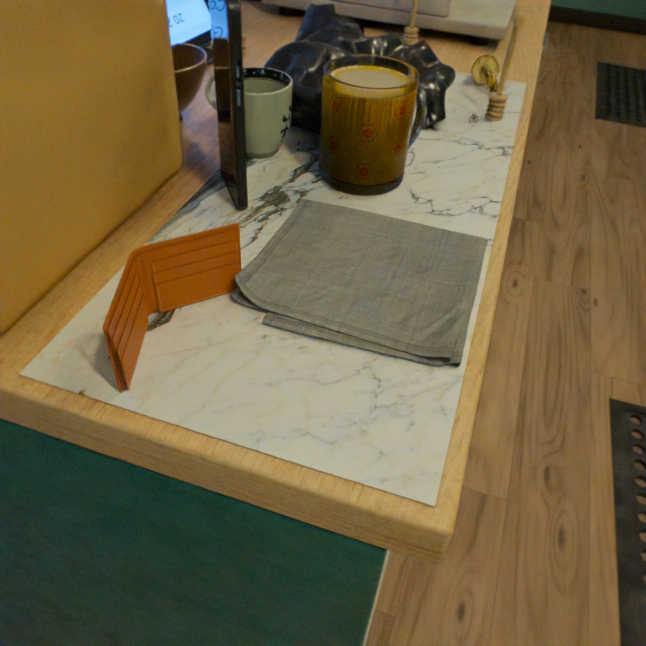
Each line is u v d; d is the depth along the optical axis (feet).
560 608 3.874
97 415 1.140
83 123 1.319
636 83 10.979
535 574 4.037
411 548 1.061
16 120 1.142
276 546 1.222
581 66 11.573
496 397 5.193
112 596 1.766
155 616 1.754
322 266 1.485
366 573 1.172
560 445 4.845
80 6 1.219
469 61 2.687
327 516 1.084
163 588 1.585
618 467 4.692
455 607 3.851
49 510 1.498
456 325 1.312
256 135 1.813
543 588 3.968
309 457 1.088
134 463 1.193
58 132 1.255
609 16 13.332
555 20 13.727
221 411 1.156
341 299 1.395
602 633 3.767
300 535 1.160
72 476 1.327
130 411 1.149
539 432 4.933
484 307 1.428
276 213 1.678
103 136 1.404
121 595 1.733
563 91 10.547
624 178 8.265
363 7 2.881
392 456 1.098
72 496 1.396
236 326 1.333
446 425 1.157
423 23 2.839
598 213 7.539
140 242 1.553
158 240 1.557
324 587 1.271
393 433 1.137
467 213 1.727
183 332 1.311
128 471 1.224
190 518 1.268
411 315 1.366
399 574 3.996
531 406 5.136
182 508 1.250
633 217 7.512
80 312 1.342
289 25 2.943
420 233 1.597
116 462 1.216
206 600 1.539
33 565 1.826
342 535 1.117
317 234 1.586
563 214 7.478
